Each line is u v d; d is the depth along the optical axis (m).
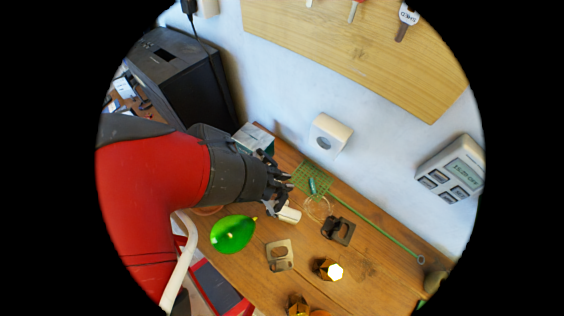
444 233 0.378
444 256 0.427
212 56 0.422
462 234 0.333
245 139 0.474
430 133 0.254
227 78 0.541
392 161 0.348
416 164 0.312
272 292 0.378
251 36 0.351
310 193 0.500
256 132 0.487
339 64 0.261
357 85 0.284
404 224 0.470
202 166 0.166
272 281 0.390
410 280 0.398
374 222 0.472
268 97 0.473
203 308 0.396
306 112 0.417
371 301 0.375
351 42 0.225
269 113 0.528
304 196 0.498
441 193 0.273
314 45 0.264
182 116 0.457
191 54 0.414
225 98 0.536
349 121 0.351
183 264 0.103
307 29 0.251
